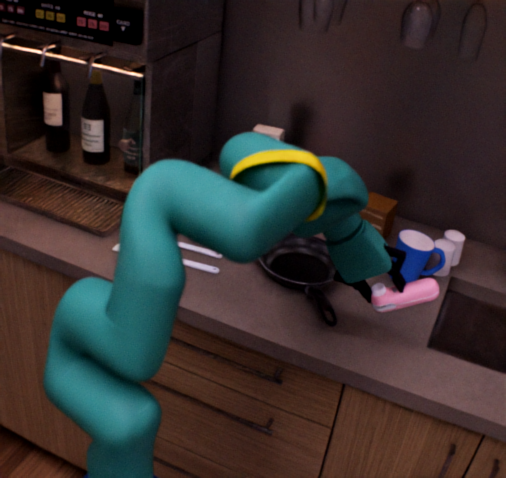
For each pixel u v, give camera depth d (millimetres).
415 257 1501
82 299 828
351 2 1610
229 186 771
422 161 1731
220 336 1413
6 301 1728
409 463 1384
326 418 1424
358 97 1724
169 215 790
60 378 862
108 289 842
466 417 1237
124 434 815
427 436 1327
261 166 833
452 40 1548
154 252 761
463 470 1329
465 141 1654
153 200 778
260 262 1588
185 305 1426
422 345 1387
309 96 1783
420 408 1275
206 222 759
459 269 1645
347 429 1413
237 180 858
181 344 1445
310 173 814
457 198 1736
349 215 1089
